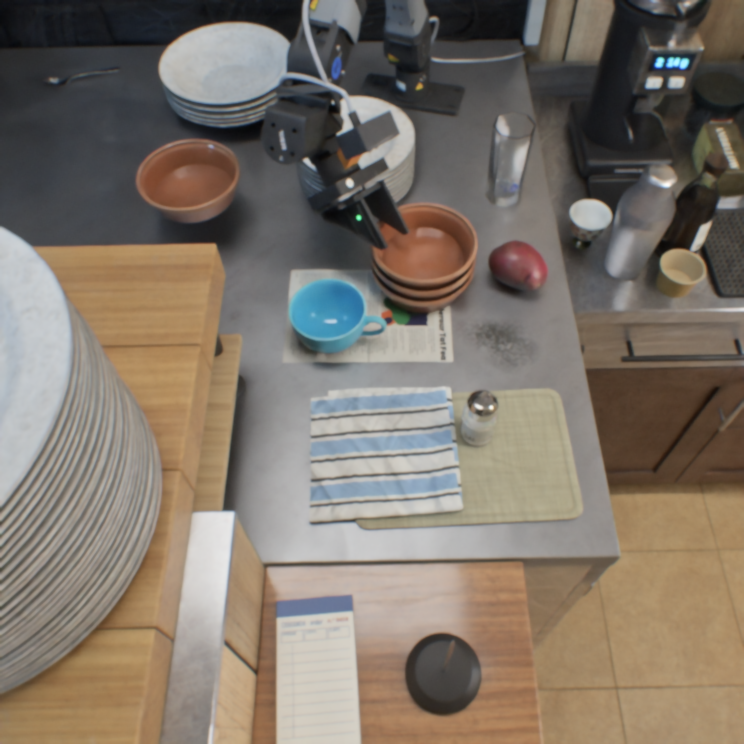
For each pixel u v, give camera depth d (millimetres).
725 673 1688
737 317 1164
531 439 895
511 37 1367
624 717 1639
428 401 921
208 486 772
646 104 1191
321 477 870
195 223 1108
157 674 550
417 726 716
